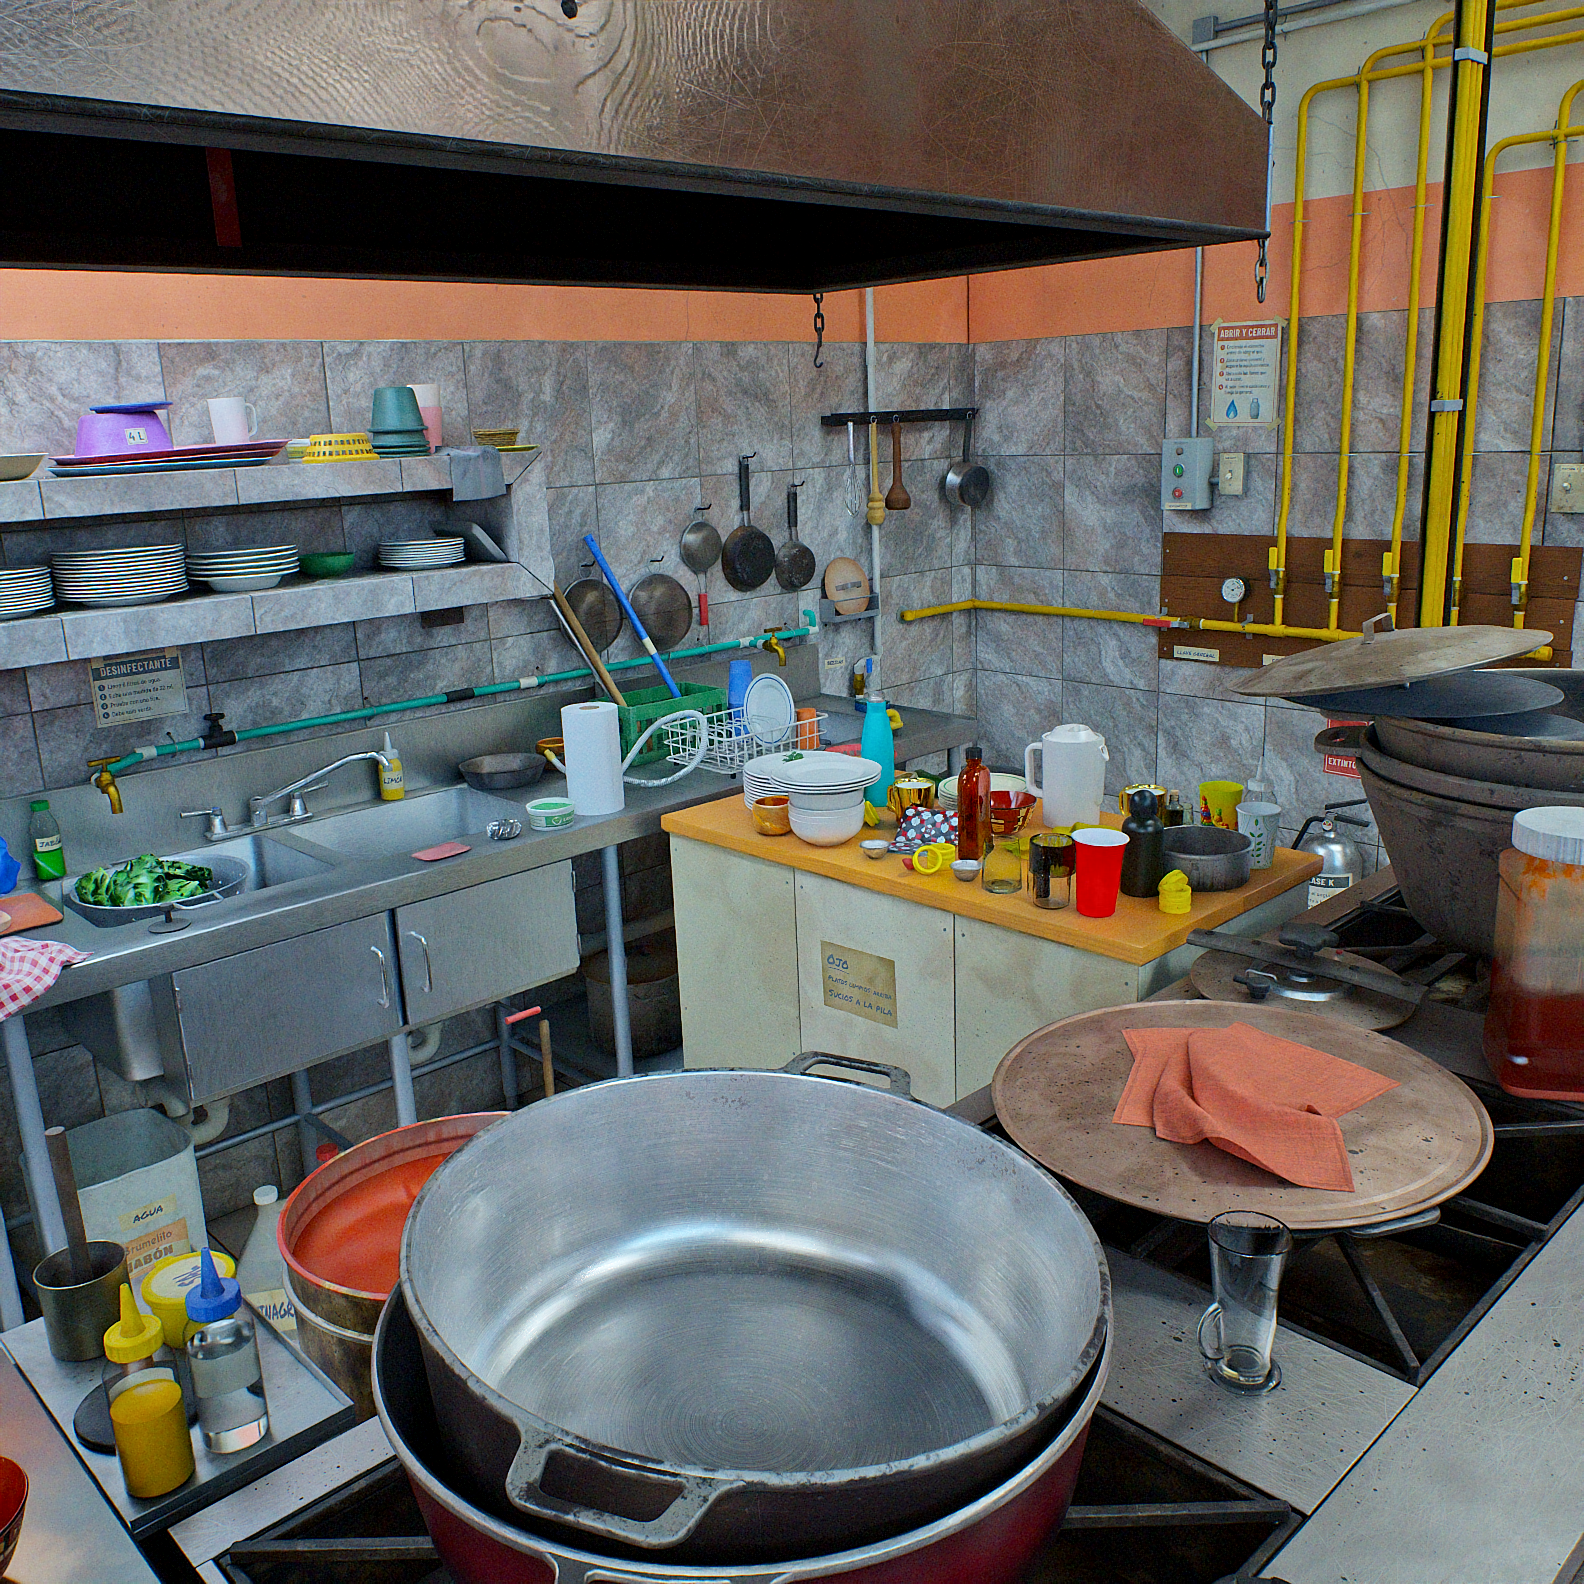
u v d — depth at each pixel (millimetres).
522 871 2960
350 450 3191
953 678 4794
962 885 2571
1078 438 4356
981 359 4559
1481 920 2137
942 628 4713
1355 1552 1116
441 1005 2870
